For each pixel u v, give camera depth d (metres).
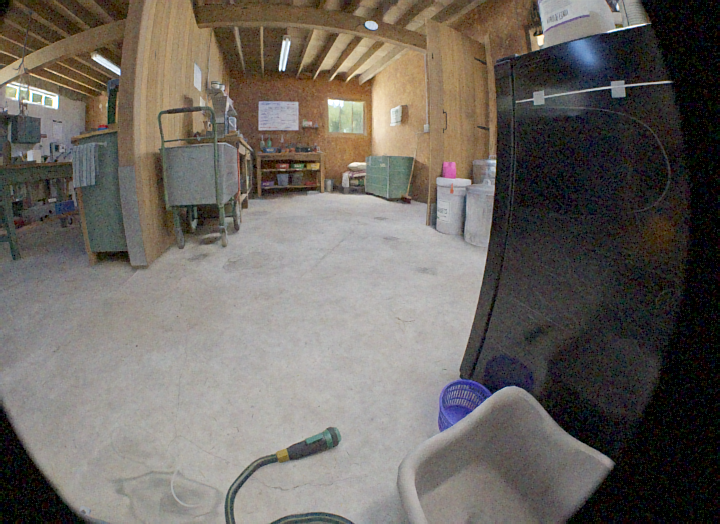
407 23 2.557
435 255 1.531
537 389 0.295
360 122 39.925
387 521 0.238
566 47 0.228
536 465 0.197
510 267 0.407
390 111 4.591
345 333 0.820
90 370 0.453
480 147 2.318
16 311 0.501
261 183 4.758
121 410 0.380
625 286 0.164
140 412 0.399
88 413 0.322
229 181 1.750
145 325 0.747
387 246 1.748
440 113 2.100
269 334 0.807
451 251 1.586
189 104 2.138
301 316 0.926
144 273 1.183
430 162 2.166
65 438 0.224
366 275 1.289
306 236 2.019
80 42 1.584
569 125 0.258
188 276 1.212
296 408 0.512
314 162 5.346
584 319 0.230
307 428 0.455
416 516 0.154
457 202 1.920
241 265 1.407
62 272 0.986
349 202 3.806
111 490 0.187
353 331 0.830
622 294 0.168
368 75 4.724
